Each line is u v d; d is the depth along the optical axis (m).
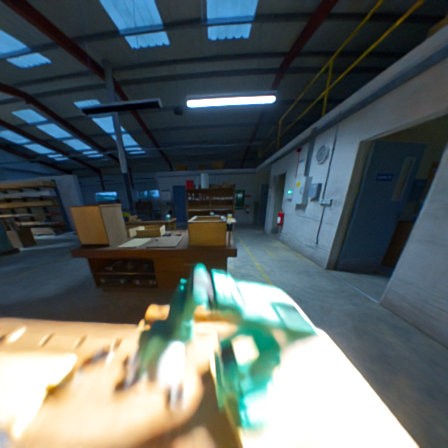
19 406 0.226
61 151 7.827
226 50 3.500
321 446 0.194
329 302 1.673
